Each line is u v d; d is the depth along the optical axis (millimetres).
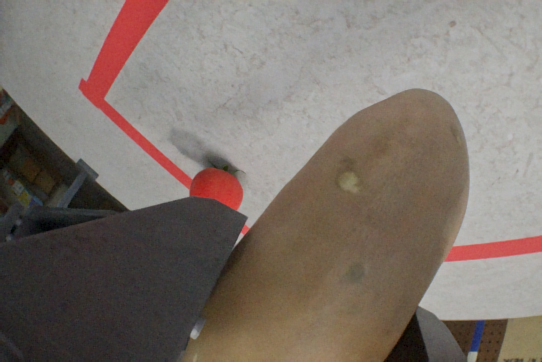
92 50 335
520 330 596
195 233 71
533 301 352
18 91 551
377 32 196
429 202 81
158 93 351
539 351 504
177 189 538
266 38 239
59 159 3593
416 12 171
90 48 333
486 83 183
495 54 163
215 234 75
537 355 501
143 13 261
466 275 376
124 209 3780
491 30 153
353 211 77
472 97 197
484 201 265
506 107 186
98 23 293
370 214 76
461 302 444
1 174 3765
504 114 191
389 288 72
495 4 138
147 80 340
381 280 71
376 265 71
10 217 129
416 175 82
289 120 301
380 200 77
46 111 553
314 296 69
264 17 223
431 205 81
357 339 69
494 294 384
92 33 310
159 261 57
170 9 248
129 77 349
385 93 232
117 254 53
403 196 79
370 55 213
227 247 72
